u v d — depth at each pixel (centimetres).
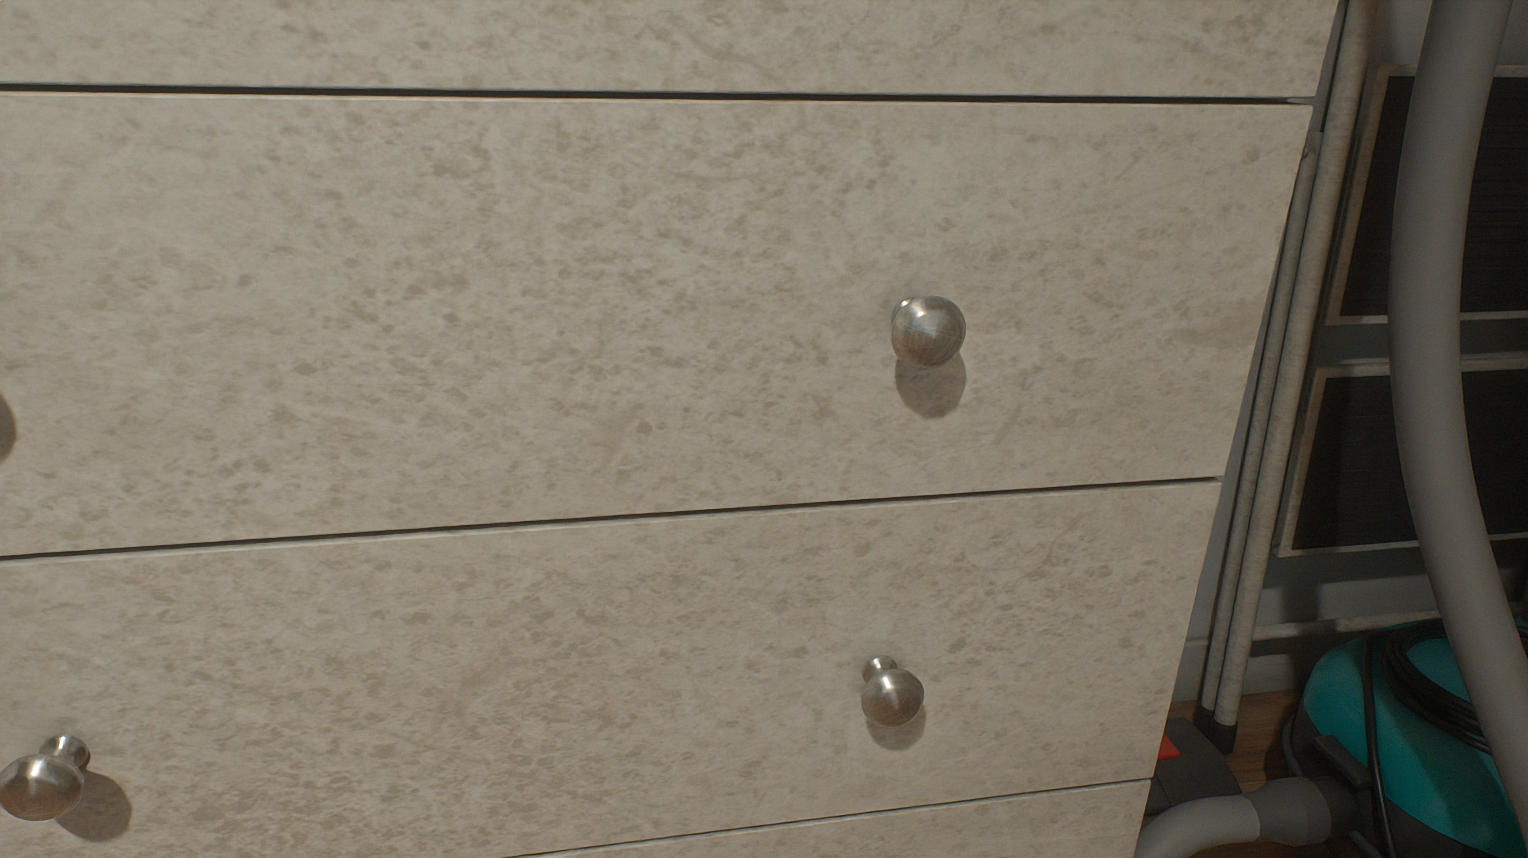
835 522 49.5
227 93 37.5
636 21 38.6
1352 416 95.2
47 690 45.3
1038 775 59.3
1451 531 63.6
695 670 51.6
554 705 50.8
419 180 39.5
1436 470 63.3
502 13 37.6
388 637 47.4
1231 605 102.9
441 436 43.9
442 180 39.6
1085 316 47.4
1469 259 91.9
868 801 57.6
